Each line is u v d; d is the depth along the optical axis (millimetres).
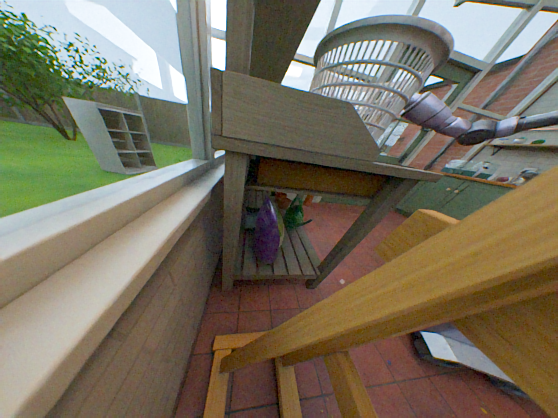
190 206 264
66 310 101
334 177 446
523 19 1208
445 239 106
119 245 159
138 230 186
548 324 107
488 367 518
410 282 115
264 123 264
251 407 447
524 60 1677
